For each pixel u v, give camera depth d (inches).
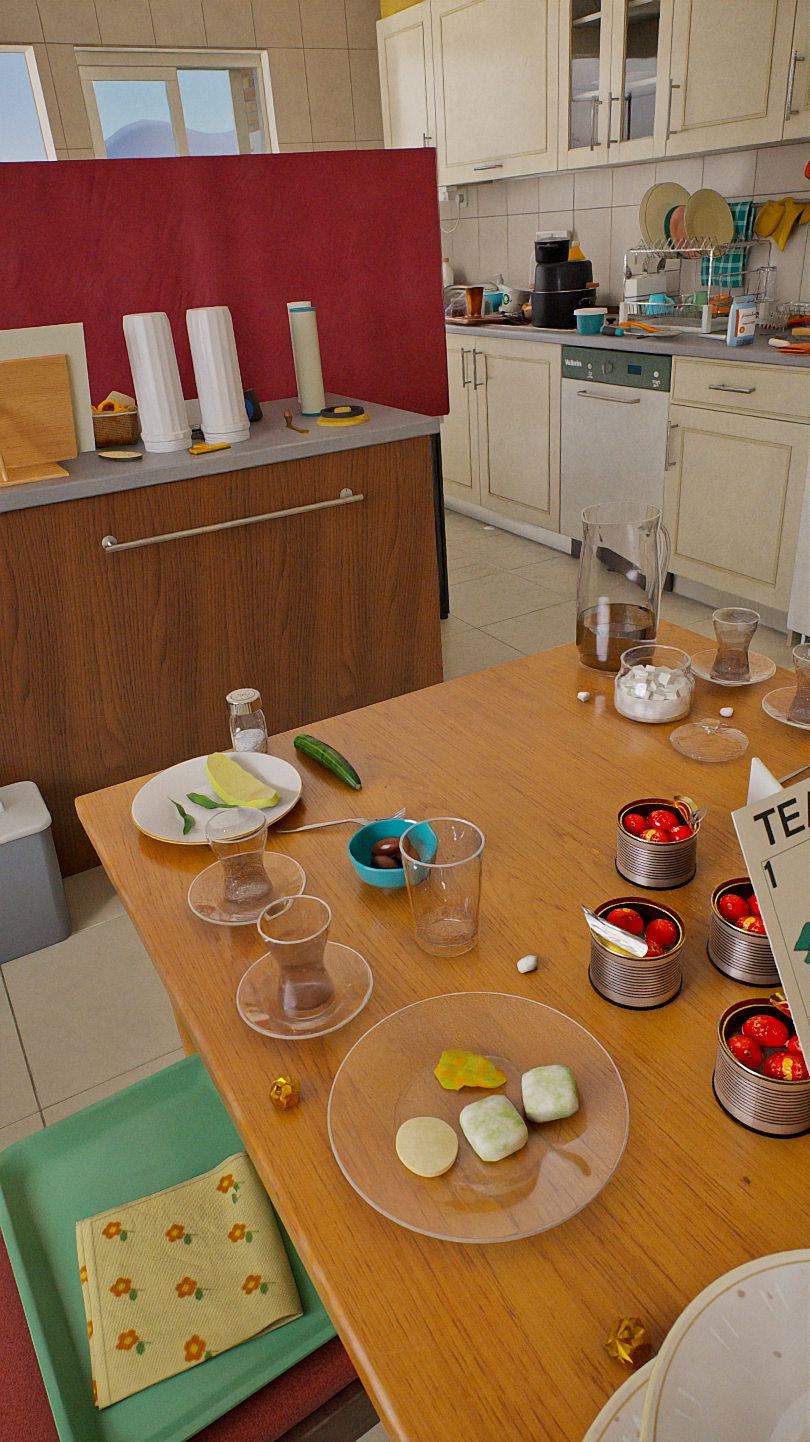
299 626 91.32
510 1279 22.67
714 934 31.01
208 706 89.61
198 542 83.18
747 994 30.21
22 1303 33.86
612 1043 28.79
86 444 81.98
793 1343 15.52
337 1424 32.38
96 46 174.33
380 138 205.16
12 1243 35.84
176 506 81.04
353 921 34.62
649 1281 22.43
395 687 99.78
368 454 88.24
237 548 85.20
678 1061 28.04
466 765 43.98
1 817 76.21
